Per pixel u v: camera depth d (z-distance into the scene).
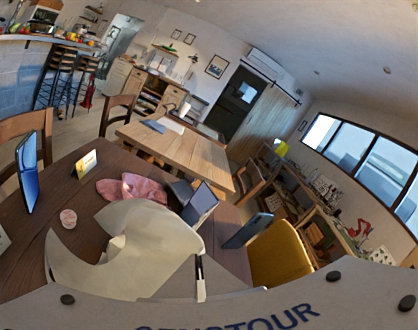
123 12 2.314
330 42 1.175
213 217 0.548
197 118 3.512
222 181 0.833
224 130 5.322
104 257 0.238
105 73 4.169
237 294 0.057
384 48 0.563
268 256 0.558
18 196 0.180
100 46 1.450
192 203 0.411
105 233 0.286
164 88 3.213
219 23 2.412
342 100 2.250
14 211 0.153
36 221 0.186
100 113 2.224
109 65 4.062
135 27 4.027
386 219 0.958
